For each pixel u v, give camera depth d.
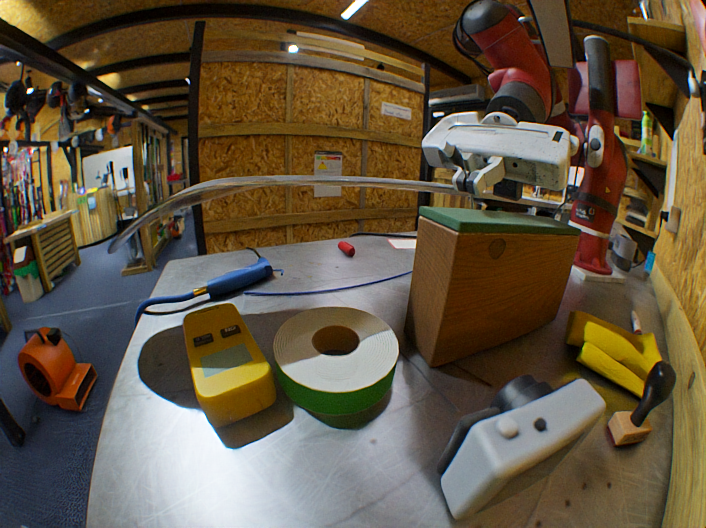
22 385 0.593
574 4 0.668
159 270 2.549
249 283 0.345
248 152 1.382
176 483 0.099
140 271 2.435
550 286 0.237
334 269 0.417
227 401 0.142
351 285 0.365
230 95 1.205
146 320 0.245
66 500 0.305
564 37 0.249
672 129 0.297
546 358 0.210
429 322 0.213
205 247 1.444
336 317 0.240
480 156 0.250
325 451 0.141
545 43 0.304
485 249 0.181
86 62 1.244
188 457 0.118
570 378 0.177
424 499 0.108
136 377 0.166
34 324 1.139
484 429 0.091
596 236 0.420
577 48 1.033
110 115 4.062
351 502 0.109
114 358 1.198
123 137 5.000
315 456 0.137
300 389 0.166
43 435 0.467
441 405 0.175
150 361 0.188
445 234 0.184
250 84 1.233
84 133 3.096
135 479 0.089
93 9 0.623
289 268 0.413
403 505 0.106
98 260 2.741
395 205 2.015
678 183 0.286
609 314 0.275
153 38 1.513
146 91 2.675
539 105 0.228
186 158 6.431
